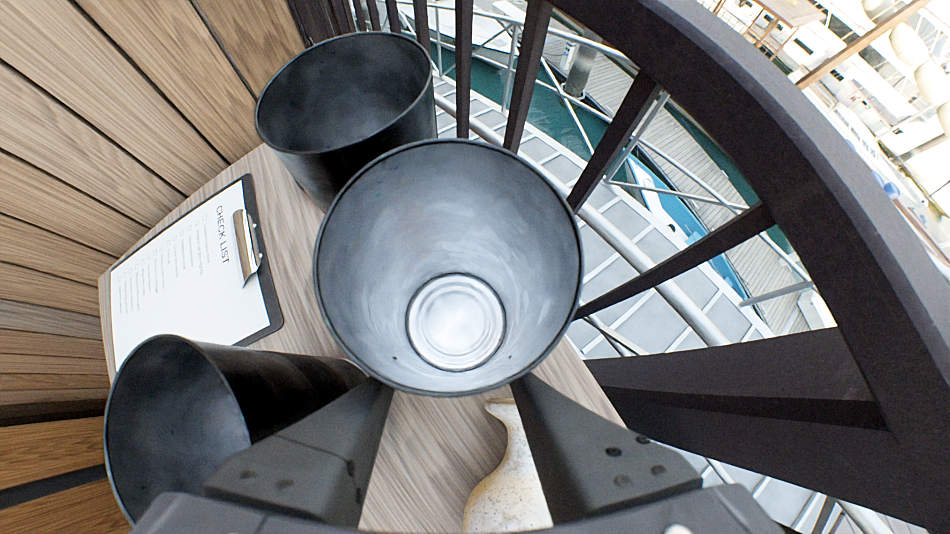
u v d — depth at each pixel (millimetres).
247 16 246
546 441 90
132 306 285
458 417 271
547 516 171
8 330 246
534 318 171
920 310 54
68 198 228
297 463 67
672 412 317
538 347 115
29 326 274
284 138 169
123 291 291
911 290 56
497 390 280
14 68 118
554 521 72
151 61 207
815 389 139
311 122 195
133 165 278
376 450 105
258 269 309
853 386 112
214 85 289
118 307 283
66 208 233
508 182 142
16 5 93
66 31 129
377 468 252
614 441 79
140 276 299
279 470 62
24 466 283
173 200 371
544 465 89
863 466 96
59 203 222
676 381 337
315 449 75
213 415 157
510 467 209
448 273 312
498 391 279
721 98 100
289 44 314
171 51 216
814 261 91
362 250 157
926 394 54
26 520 241
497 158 130
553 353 291
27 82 130
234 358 113
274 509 52
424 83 173
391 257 201
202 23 217
